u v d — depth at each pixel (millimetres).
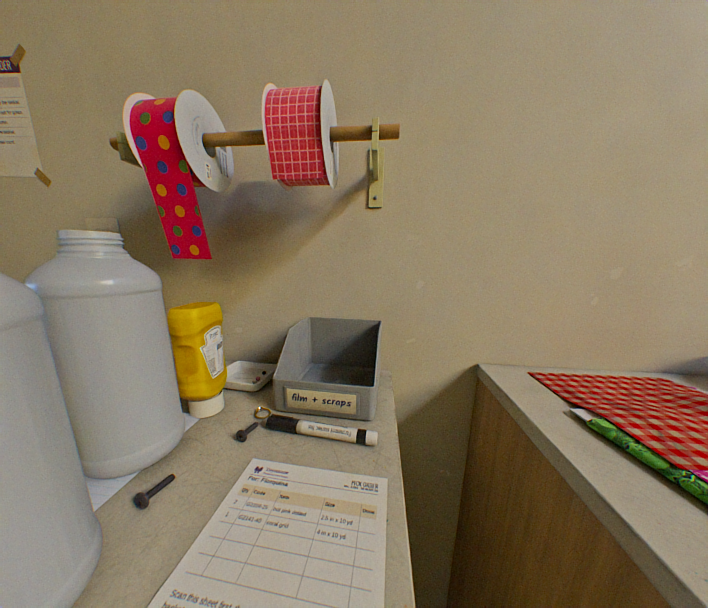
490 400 401
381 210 415
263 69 388
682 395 328
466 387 468
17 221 496
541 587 267
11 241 508
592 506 204
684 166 355
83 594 152
